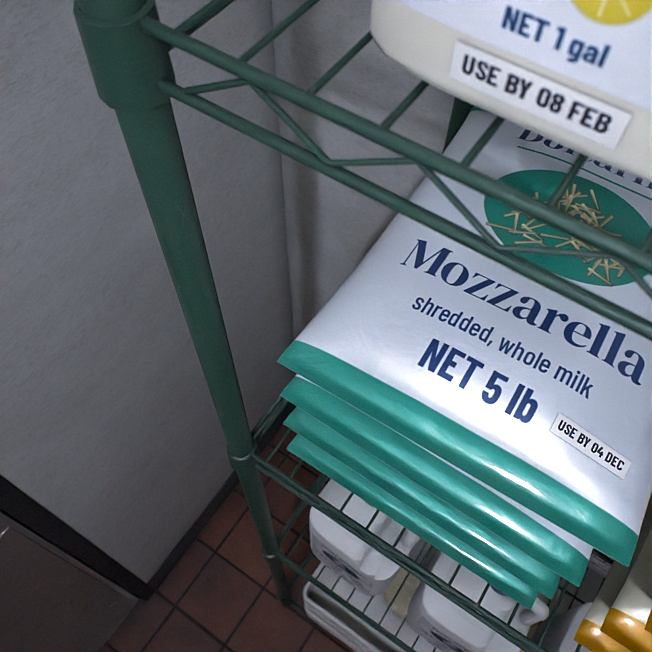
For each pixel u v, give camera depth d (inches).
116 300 33.65
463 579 32.28
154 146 11.47
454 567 33.23
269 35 9.28
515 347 16.53
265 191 41.65
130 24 9.39
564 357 16.34
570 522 15.81
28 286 27.64
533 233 18.48
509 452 16.05
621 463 15.64
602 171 19.84
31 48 22.03
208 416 52.74
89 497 42.09
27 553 39.98
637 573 19.78
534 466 15.88
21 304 27.82
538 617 31.64
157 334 39.03
